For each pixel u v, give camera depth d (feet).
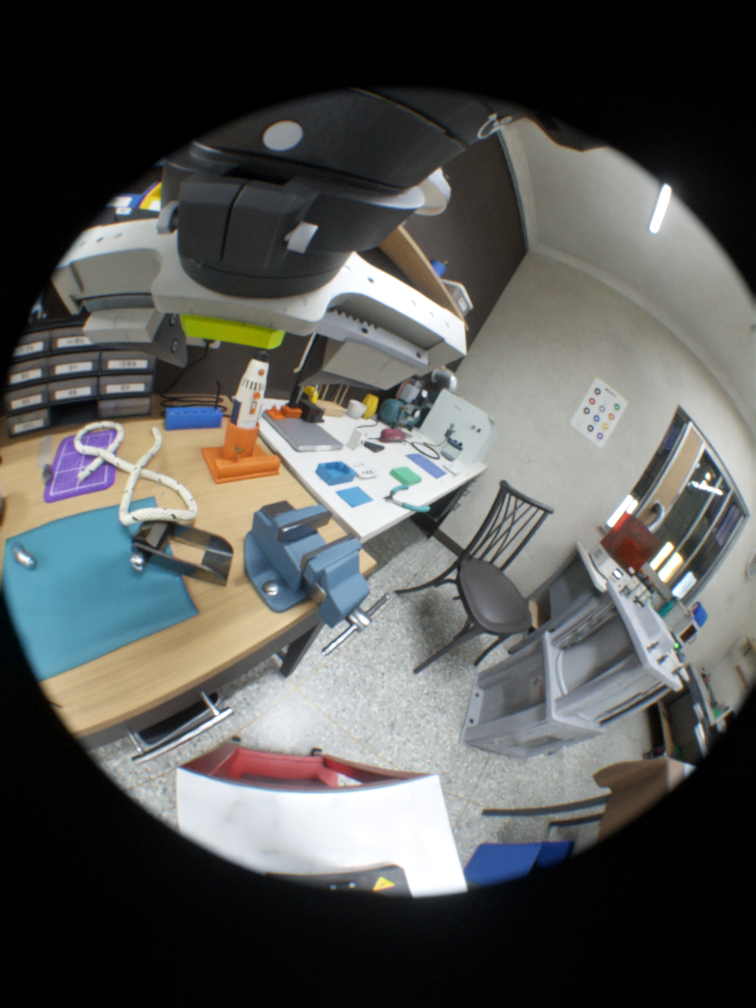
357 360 0.293
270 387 2.140
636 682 0.986
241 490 1.002
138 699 0.166
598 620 2.044
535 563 5.093
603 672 1.346
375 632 3.227
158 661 0.291
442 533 6.286
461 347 0.300
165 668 0.292
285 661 1.772
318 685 2.150
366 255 1.711
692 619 1.984
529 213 2.138
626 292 2.415
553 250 2.955
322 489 1.369
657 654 0.983
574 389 3.978
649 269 1.306
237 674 0.666
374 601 3.742
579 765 1.404
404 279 2.306
